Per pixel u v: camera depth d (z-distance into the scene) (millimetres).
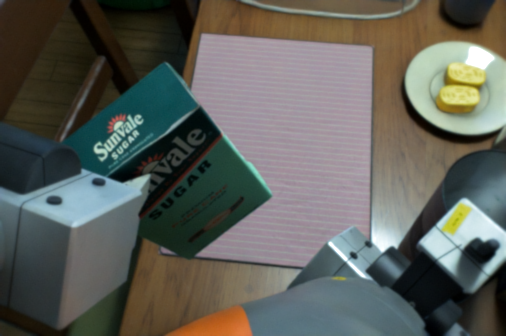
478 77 769
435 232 295
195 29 848
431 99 778
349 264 355
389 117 773
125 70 939
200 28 848
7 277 230
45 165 232
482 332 642
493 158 533
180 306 659
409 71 784
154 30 1745
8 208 221
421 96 774
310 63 812
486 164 545
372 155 744
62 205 225
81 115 862
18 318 784
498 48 823
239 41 832
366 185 723
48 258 220
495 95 777
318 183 725
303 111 775
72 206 226
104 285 251
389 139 757
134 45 1720
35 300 227
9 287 231
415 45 828
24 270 226
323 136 757
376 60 817
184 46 1716
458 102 751
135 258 954
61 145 240
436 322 340
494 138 755
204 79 802
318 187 723
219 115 774
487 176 564
